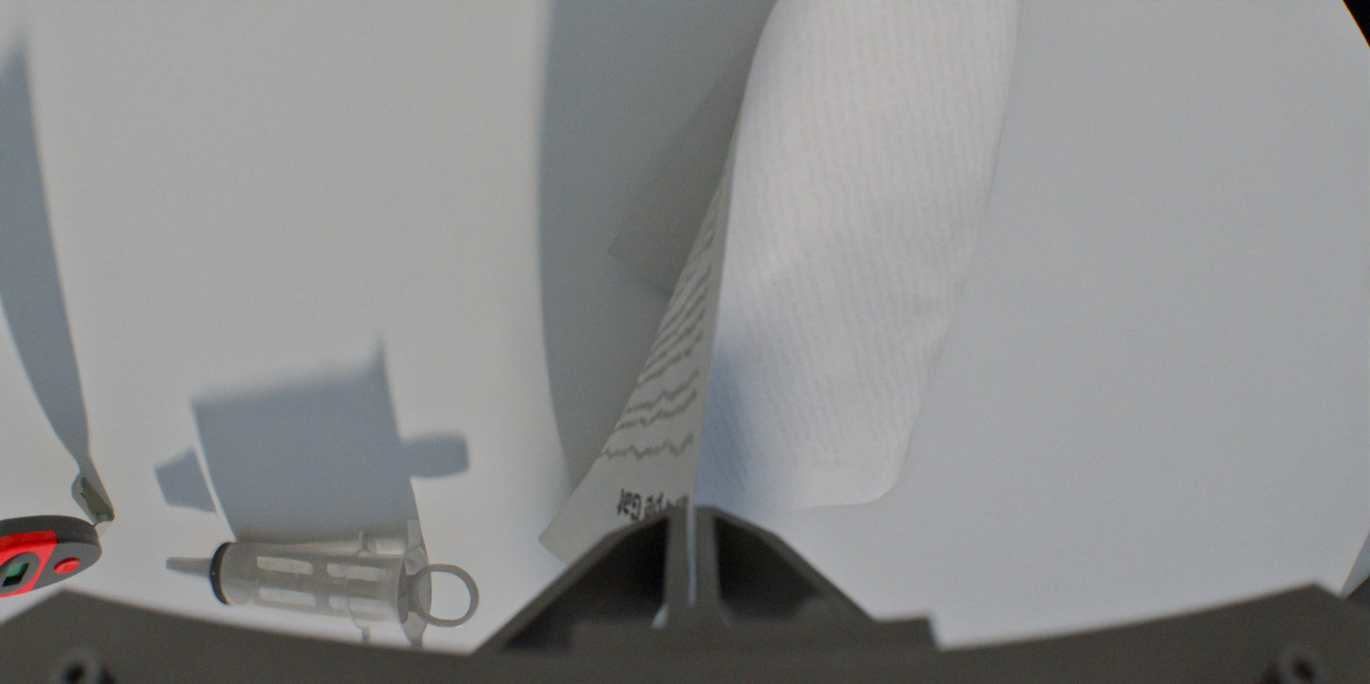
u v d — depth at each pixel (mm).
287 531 288
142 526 288
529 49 206
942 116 178
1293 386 266
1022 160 223
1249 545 314
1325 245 230
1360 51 178
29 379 248
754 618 99
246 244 230
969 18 156
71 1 170
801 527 291
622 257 226
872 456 252
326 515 285
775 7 118
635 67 210
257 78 201
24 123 191
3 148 194
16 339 238
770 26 122
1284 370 262
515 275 241
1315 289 241
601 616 93
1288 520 309
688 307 144
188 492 279
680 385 139
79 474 274
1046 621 325
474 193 227
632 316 249
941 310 220
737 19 203
